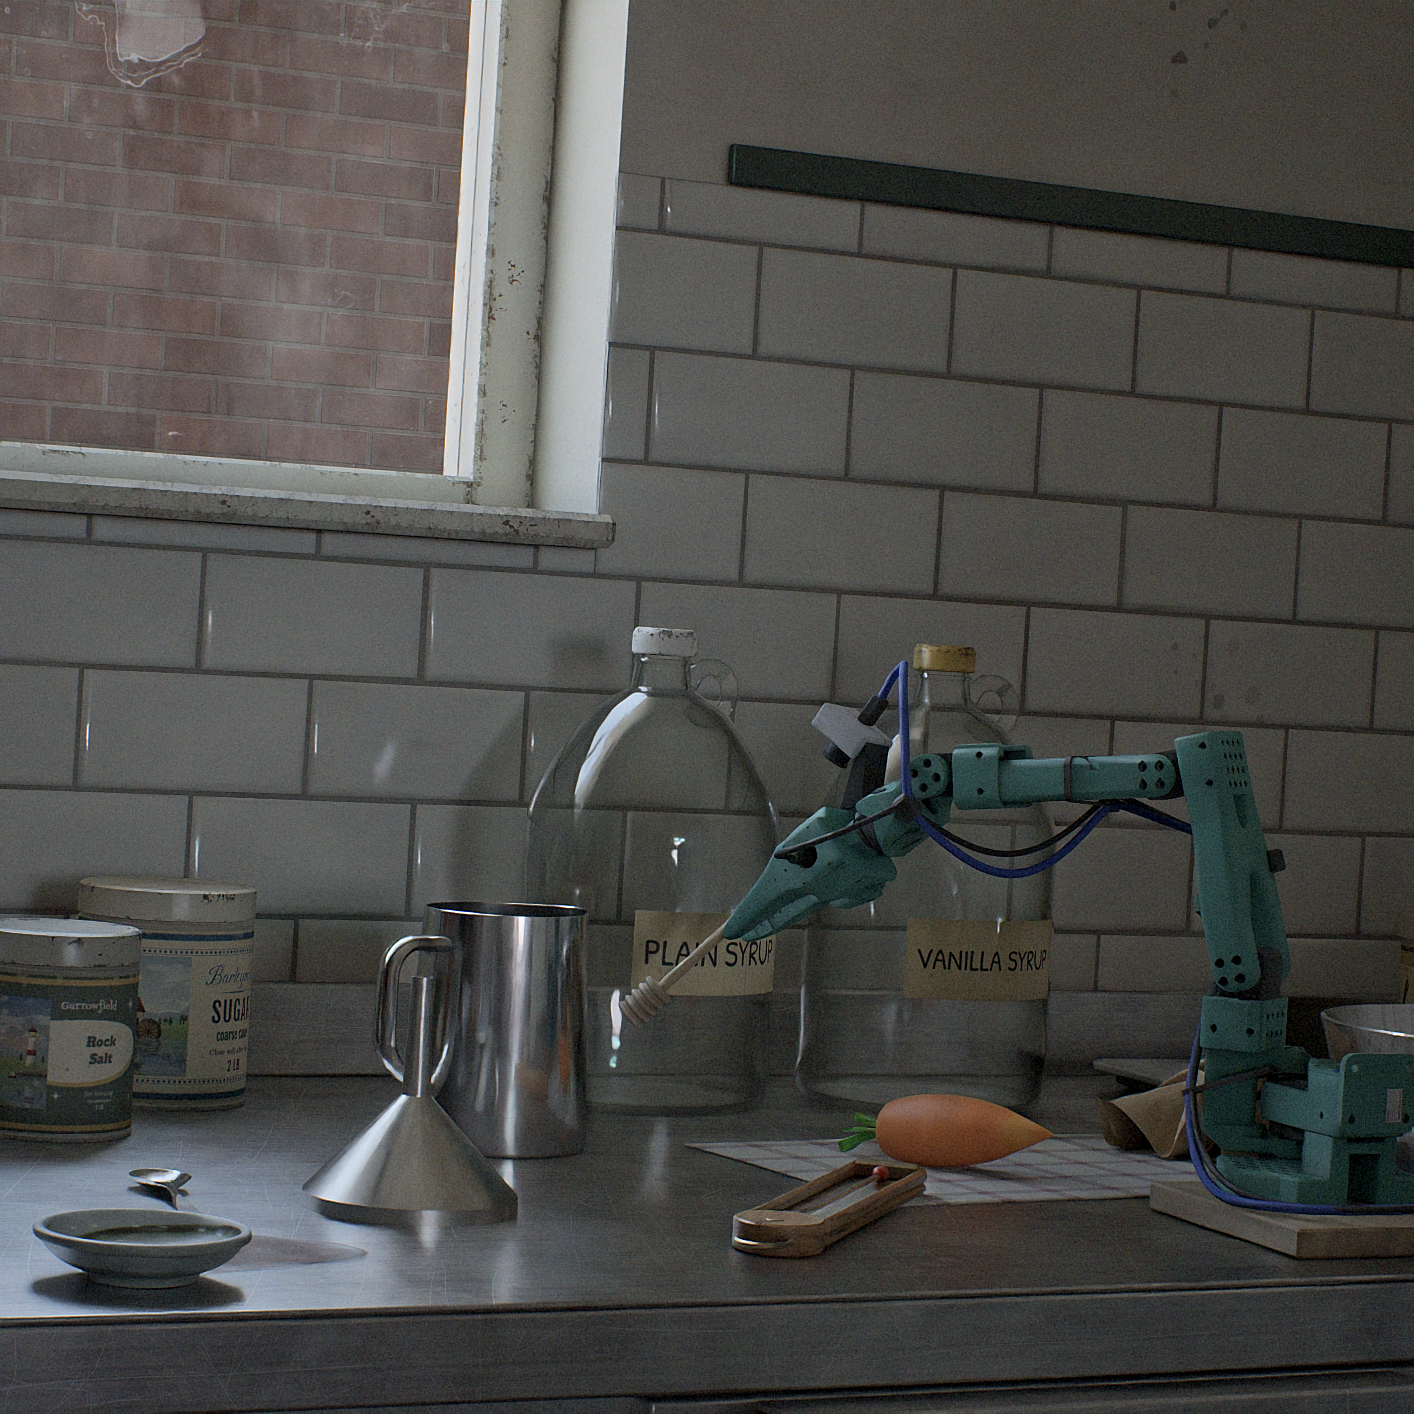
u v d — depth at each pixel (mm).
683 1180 2000
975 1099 2086
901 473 2527
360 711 2359
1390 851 2728
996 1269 1775
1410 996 2592
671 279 2442
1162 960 2643
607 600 2433
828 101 2491
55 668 2268
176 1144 2016
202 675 2311
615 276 2424
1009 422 2564
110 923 2067
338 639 2350
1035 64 2562
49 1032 1991
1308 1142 1947
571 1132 2063
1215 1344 1781
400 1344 1590
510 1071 2039
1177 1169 2149
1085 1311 1747
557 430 2494
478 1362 1607
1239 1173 1945
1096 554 2602
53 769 2270
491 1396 1611
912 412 2529
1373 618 2711
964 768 2058
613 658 2437
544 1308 1620
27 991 1991
